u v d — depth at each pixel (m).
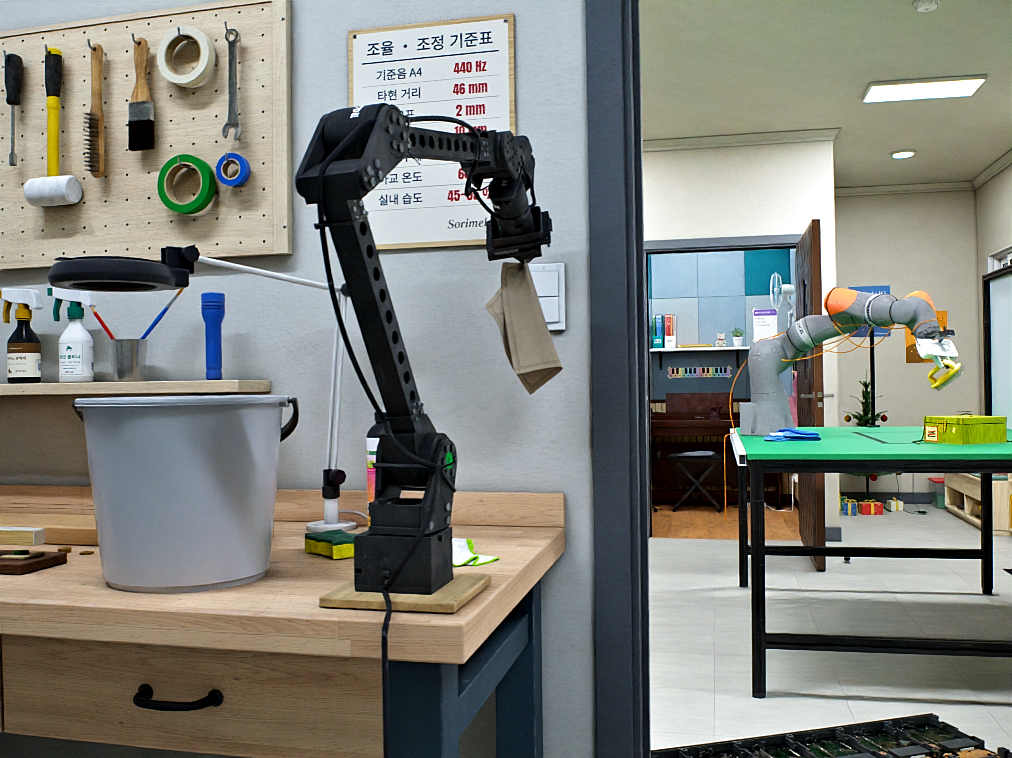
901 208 8.320
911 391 8.302
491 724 1.717
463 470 1.729
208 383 1.704
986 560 4.781
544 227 1.534
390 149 1.027
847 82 5.411
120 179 1.870
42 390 1.785
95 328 1.906
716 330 8.672
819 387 5.426
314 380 1.796
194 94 1.832
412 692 1.070
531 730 1.598
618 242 1.652
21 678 1.191
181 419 1.150
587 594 1.677
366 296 1.045
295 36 1.805
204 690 1.130
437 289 1.740
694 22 4.486
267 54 1.796
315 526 1.654
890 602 4.643
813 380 5.461
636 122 1.702
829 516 6.453
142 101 1.819
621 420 1.651
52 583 1.232
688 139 6.629
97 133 1.844
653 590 5.030
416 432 1.131
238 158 1.770
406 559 1.032
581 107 1.679
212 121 1.823
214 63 1.822
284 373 1.810
